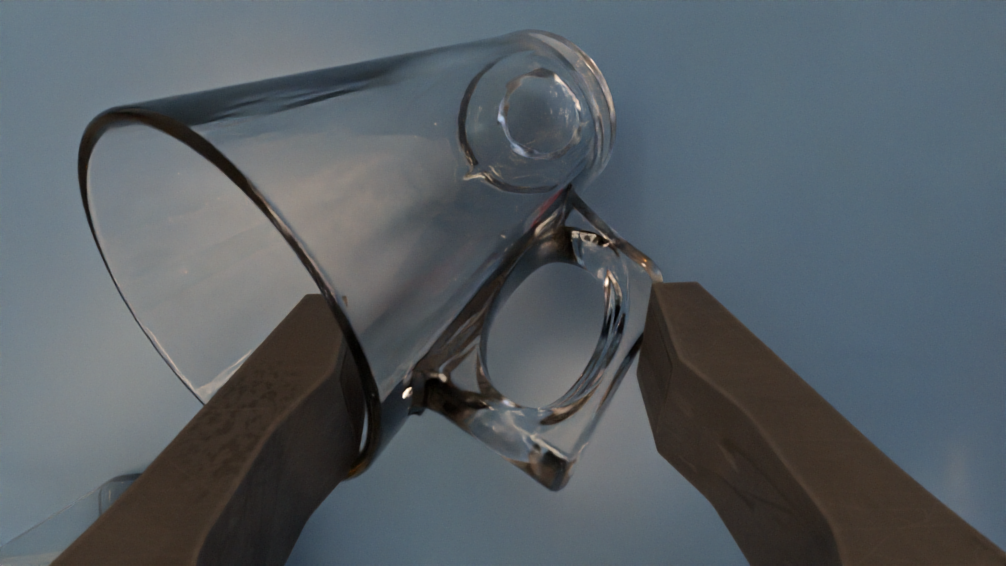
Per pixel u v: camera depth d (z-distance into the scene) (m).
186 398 0.257
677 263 0.259
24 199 0.252
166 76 0.252
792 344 0.261
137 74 0.251
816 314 0.261
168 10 0.251
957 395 0.264
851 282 0.261
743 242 0.259
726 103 0.257
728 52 0.256
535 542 0.262
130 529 0.081
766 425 0.093
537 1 0.254
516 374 0.259
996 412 0.264
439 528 0.261
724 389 0.098
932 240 0.261
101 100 0.251
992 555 0.077
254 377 0.102
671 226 0.258
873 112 0.258
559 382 0.260
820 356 0.262
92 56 0.251
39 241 0.253
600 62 0.255
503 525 0.262
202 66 0.252
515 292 0.258
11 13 0.249
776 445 0.090
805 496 0.085
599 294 0.259
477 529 0.261
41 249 0.253
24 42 0.250
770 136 0.258
